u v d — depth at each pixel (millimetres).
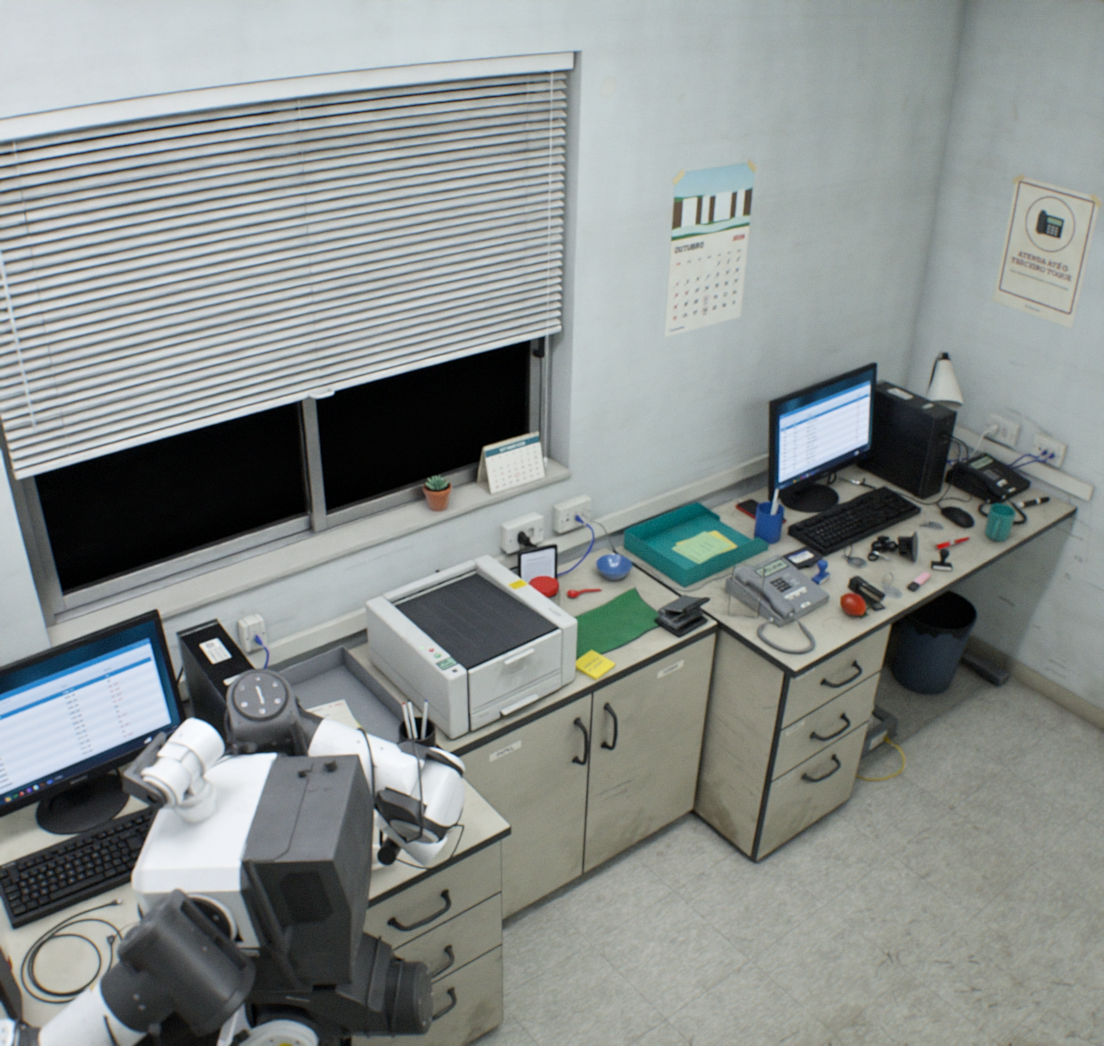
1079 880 2997
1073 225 3152
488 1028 2553
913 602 2934
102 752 2159
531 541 2949
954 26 3201
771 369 3336
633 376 2976
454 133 2366
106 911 1979
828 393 3242
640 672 2723
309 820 1394
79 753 2126
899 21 3036
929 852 3110
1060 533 3513
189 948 1234
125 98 1878
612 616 2852
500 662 2412
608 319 2830
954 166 3424
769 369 3330
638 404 3035
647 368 2997
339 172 2230
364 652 2707
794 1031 2593
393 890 2071
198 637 2264
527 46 2333
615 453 3061
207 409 2279
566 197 2633
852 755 3144
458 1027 2468
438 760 1640
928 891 2981
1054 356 3344
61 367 2037
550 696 2576
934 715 3648
